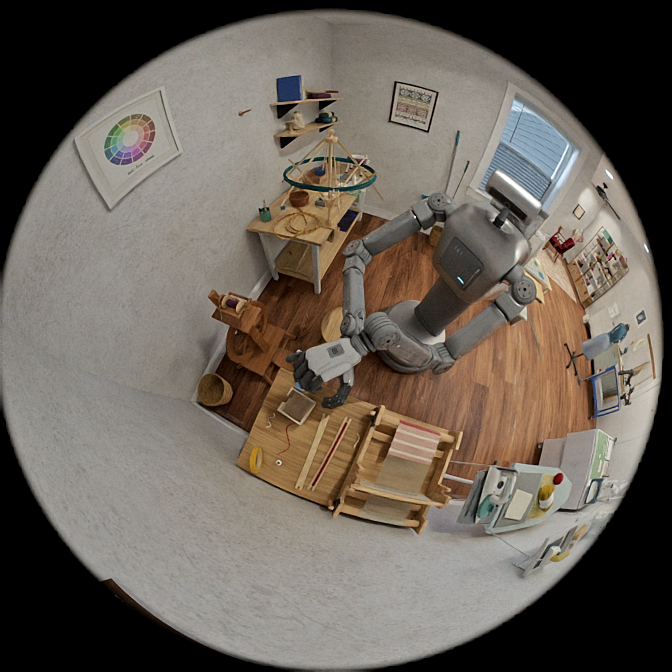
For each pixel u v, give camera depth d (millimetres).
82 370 439
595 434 507
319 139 1442
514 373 1639
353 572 285
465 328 707
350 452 773
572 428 1287
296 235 1207
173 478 395
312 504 692
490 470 569
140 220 540
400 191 1959
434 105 798
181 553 157
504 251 502
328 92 847
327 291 1935
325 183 1523
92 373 506
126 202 418
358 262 875
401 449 697
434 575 254
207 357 1476
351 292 787
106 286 504
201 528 269
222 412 1500
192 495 378
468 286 723
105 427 334
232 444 1025
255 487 644
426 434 716
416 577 257
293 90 607
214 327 1445
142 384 870
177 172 569
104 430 318
